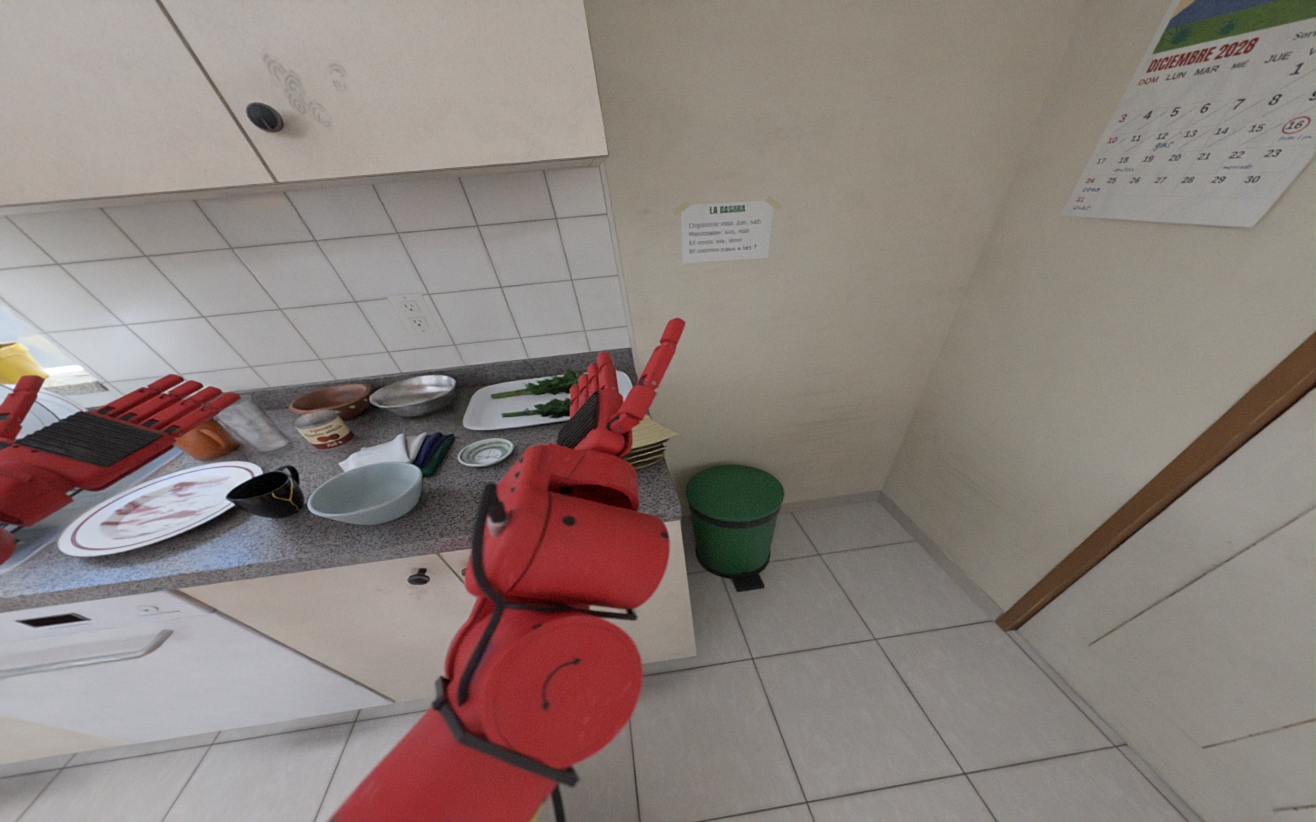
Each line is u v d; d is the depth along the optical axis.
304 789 1.013
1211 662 0.773
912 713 1.055
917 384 1.312
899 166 0.878
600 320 1.024
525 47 0.465
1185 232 0.675
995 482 1.140
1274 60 0.555
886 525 1.601
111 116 0.460
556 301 0.977
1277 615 0.676
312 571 0.659
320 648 0.834
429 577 0.679
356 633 0.811
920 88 0.790
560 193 0.828
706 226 0.909
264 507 0.639
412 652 0.899
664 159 0.815
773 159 0.839
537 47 0.466
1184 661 0.814
